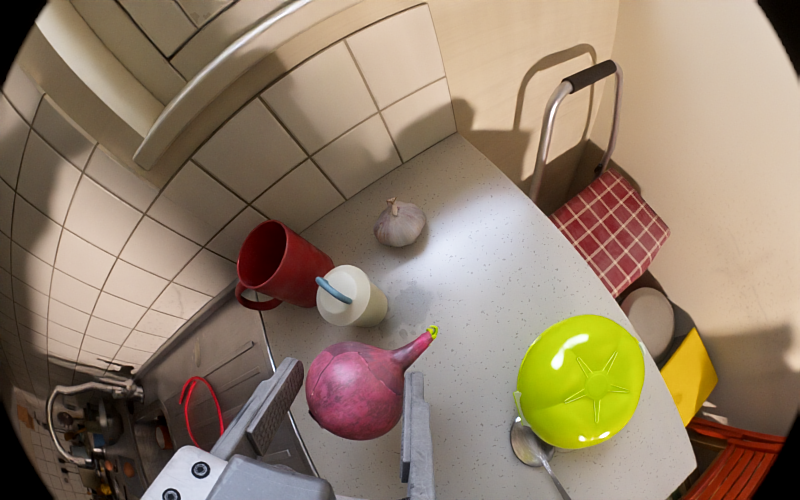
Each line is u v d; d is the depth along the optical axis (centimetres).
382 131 30.4
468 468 18.8
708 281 34.8
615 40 31.2
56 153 7.5
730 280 26.6
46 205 8.6
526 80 34.0
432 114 31.7
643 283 64.7
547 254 25.3
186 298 33.6
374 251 32.0
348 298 21.3
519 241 26.9
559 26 26.4
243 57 15.3
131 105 14.0
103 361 28.9
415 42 22.4
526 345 22.5
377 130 30.0
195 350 35.9
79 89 6.8
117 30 8.5
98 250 17.7
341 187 34.5
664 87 27.5
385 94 26.4
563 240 25.3
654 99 31.9
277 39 15.6
